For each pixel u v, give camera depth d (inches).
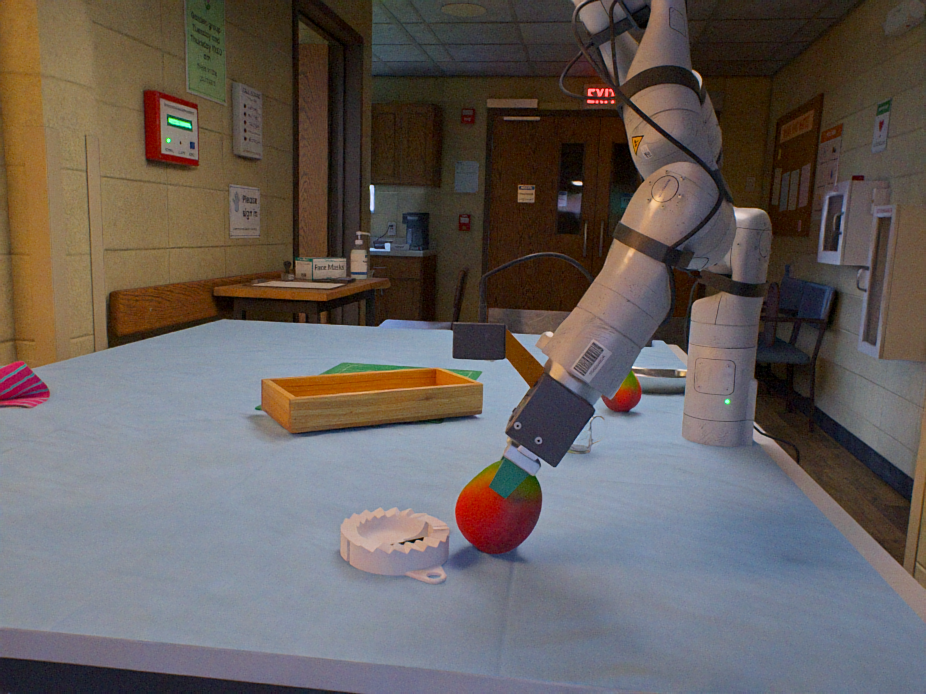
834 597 25.92
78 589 24.77
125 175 90.83
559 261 283.21
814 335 199.11
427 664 21.12
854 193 157.37
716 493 35.91
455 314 202.03
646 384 57.48
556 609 24.41
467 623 23.36
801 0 179.25
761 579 27.07
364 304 193.31
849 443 169.17
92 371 59.37
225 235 116.69
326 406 43.54
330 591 25.11
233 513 31.52
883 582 27.20
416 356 70.99
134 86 91.68
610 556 28.53
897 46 156.41
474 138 281.32
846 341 175.17
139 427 43.98
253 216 125.73
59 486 34.06
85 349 78.88
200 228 109.04
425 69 269.46
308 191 181.98
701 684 20.63
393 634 22.60
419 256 267.34
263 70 126.86
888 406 149.80
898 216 132.01
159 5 96.00
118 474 35.87
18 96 71.13
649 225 26.25
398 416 45.82
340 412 44.01
